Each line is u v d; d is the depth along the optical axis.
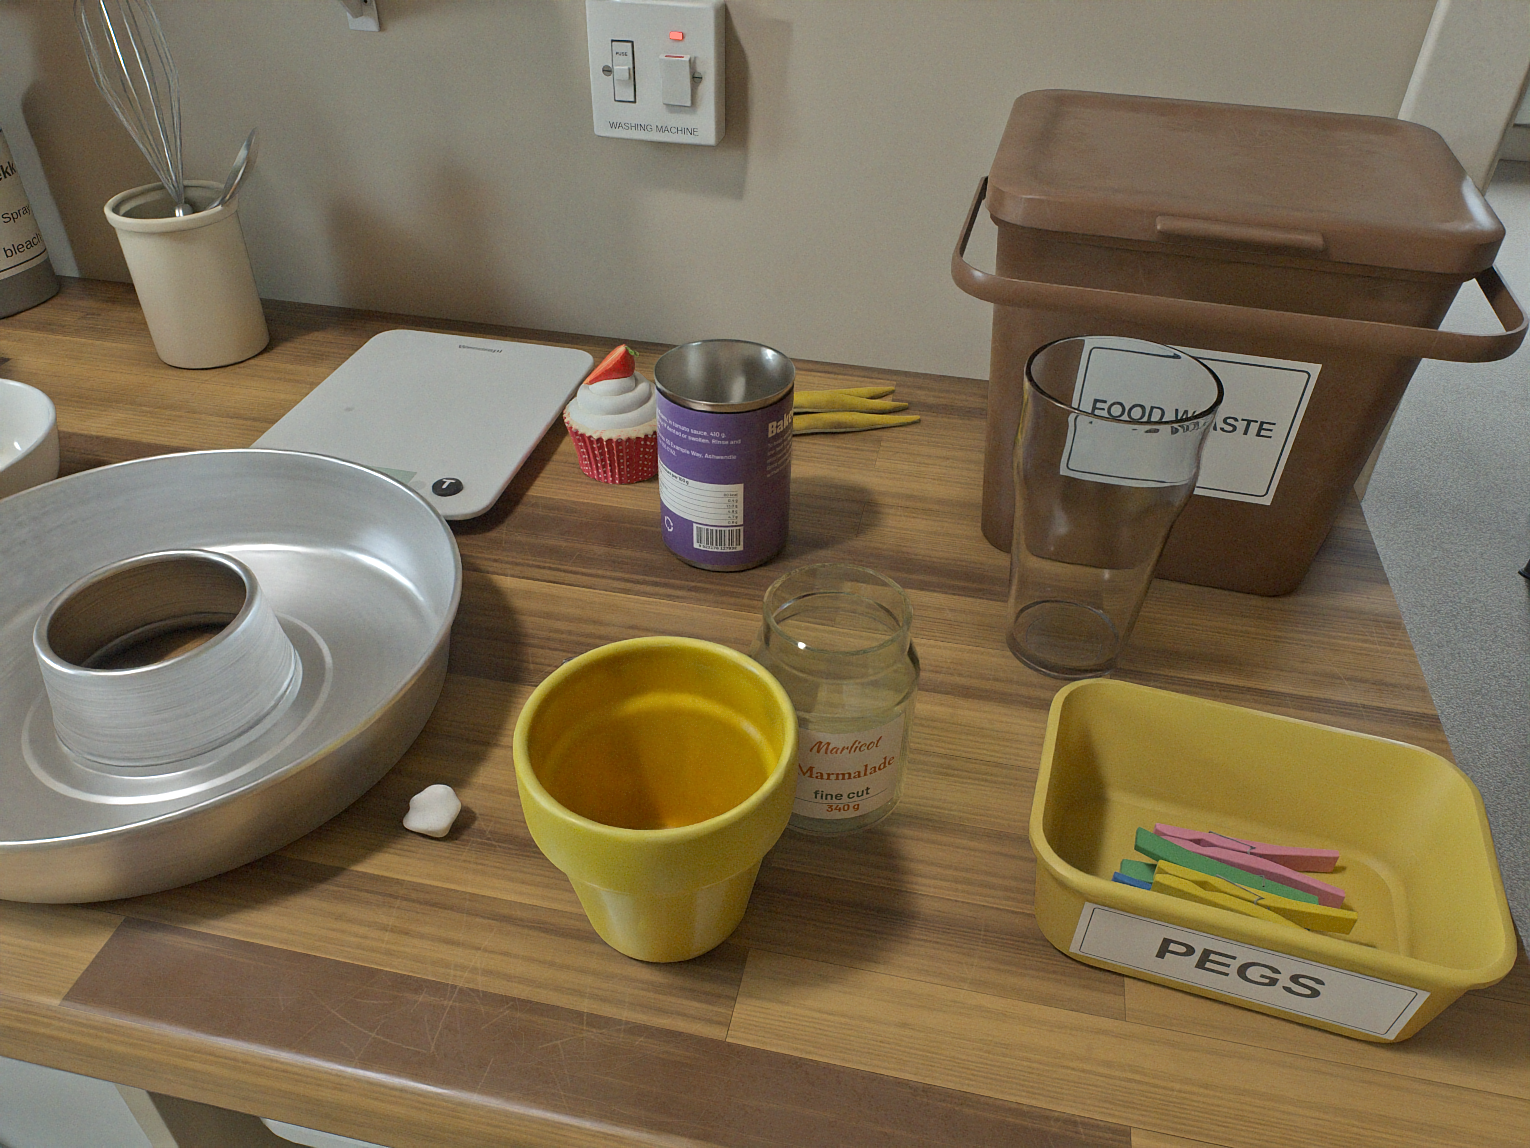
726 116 0.765
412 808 0.490
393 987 0.433
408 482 0.680
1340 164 0.572
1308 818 0.489
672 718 0.463
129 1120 0.614
